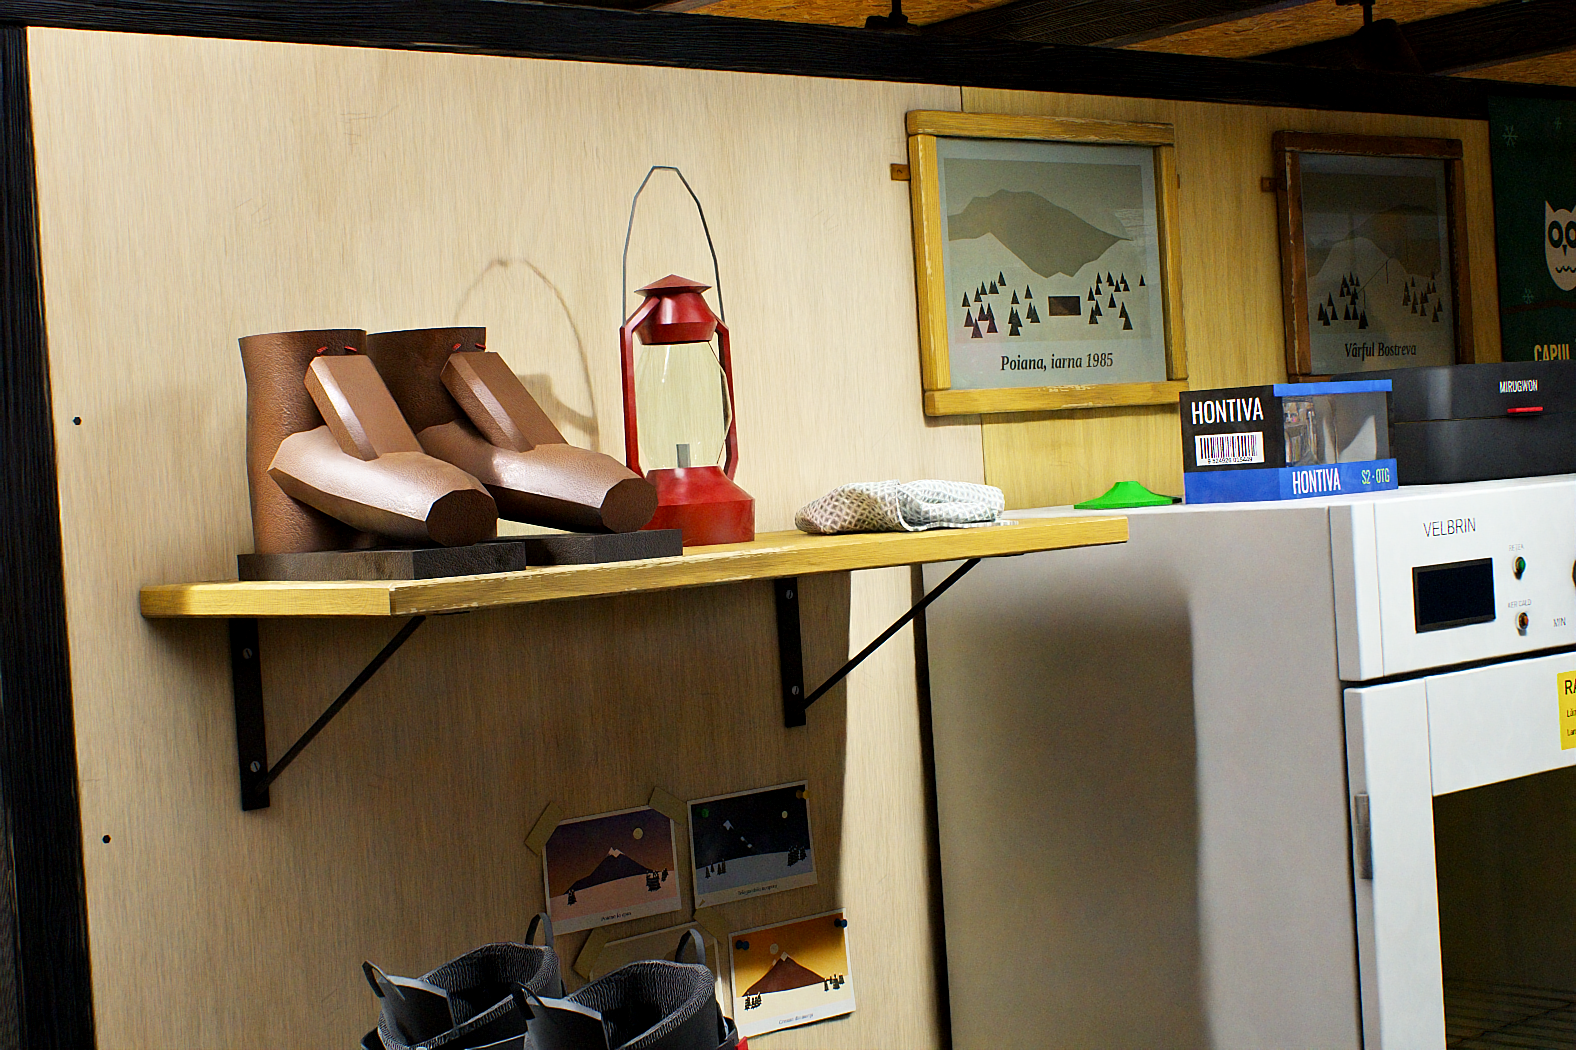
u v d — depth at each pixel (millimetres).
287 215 2188
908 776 2642
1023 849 2562
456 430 2082
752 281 2522
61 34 2058
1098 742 2483
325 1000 2193
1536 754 2431
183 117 2127
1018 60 2773
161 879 2097
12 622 2020
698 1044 1877
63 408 2052
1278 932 2343
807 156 2573
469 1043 1953
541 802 2344
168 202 2116
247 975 2146
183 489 2119
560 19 2379
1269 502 2409
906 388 2653
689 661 2459
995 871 2591
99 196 2076
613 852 2393
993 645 2574
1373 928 2268
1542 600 2443
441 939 2270
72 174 2062
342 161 2224
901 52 2661
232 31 2158
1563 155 3445
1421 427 2677
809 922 2548
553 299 2366
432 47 2289
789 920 2531
